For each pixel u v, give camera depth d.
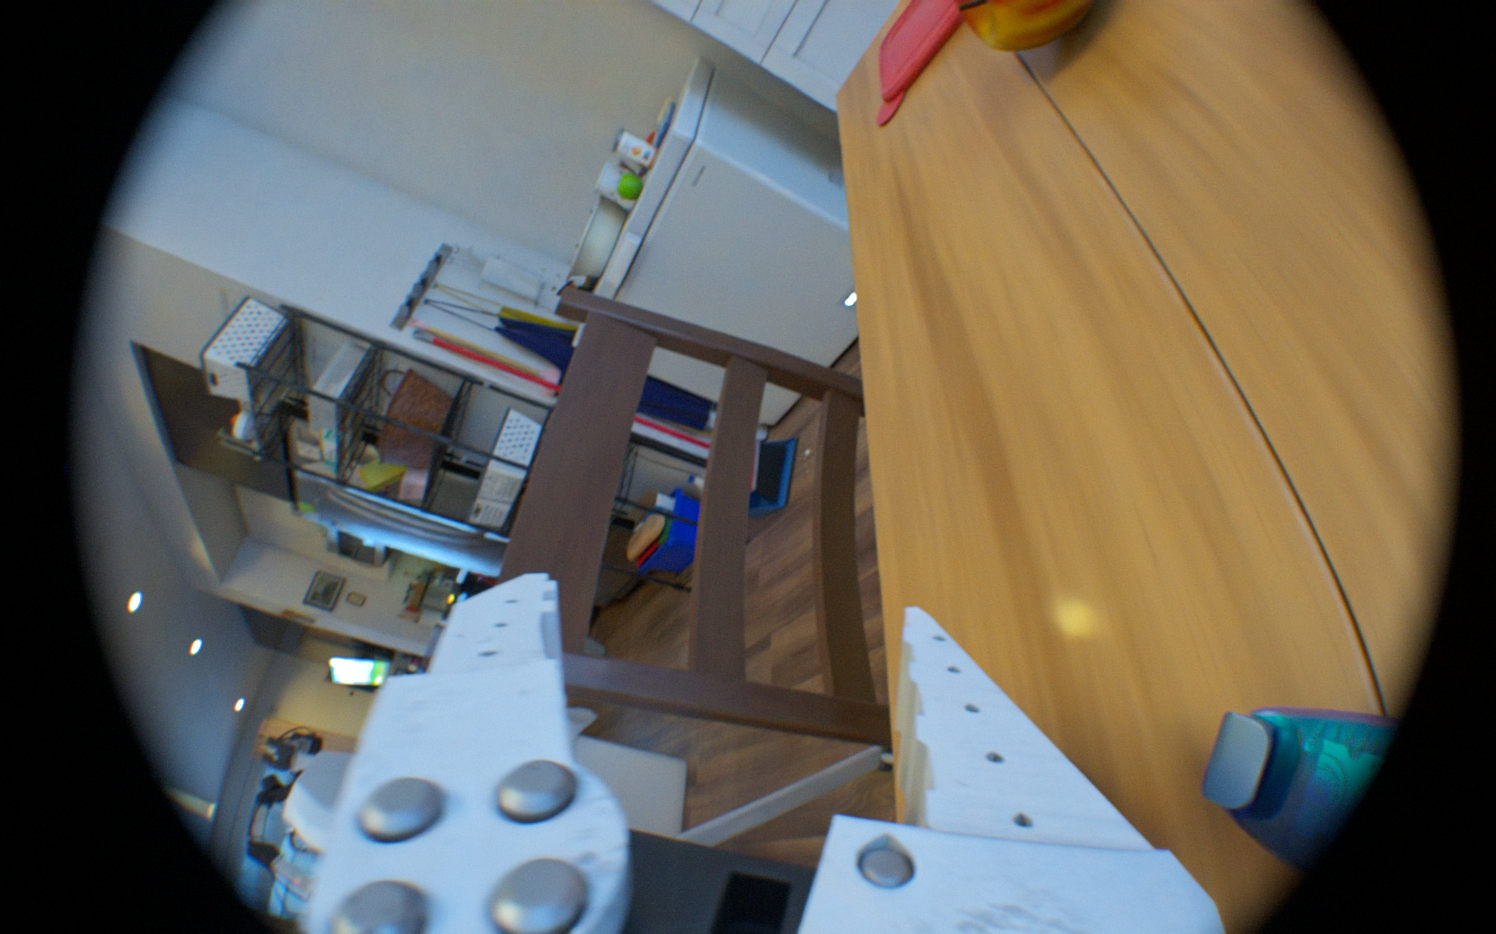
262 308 1.770
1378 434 0.127
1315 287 0.152
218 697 5.028
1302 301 0.155
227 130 1.982
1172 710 0.151
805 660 1.658
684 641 2.480
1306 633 0.129
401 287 2.059
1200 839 0.131
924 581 0.259
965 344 0.292
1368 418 0.131
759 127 1.769
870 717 0.483
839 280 1.844
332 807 0.543
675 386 2.298
